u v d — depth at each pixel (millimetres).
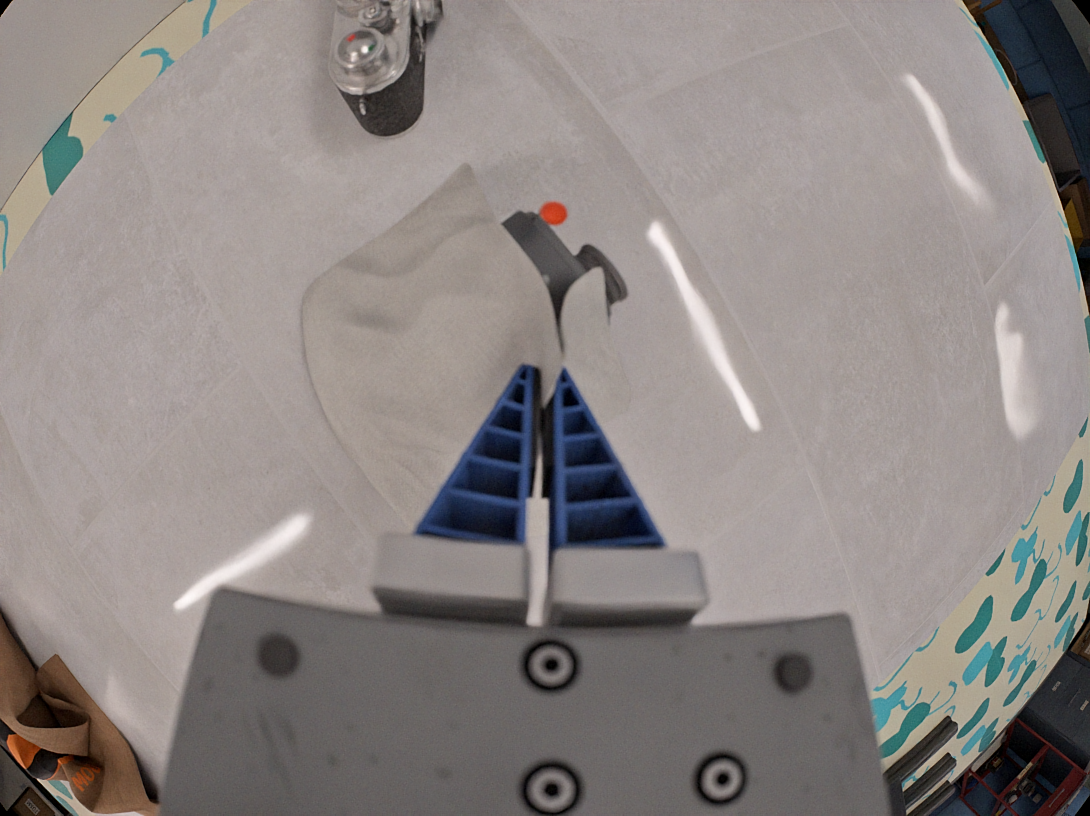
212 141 177
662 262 209
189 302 189
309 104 181
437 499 86
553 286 139
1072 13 315
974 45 203
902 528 248
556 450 98
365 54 127
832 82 201
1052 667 347
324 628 57
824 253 216
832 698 53
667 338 214
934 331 230
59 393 184
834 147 208
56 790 227
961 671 293
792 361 222
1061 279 242
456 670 56
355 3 127
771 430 226
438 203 166
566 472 94
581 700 54
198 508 204
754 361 220
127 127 167
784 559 239
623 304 210
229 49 168
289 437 204
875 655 265
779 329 219
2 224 160
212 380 196
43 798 958
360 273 173
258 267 191
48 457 188
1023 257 233
